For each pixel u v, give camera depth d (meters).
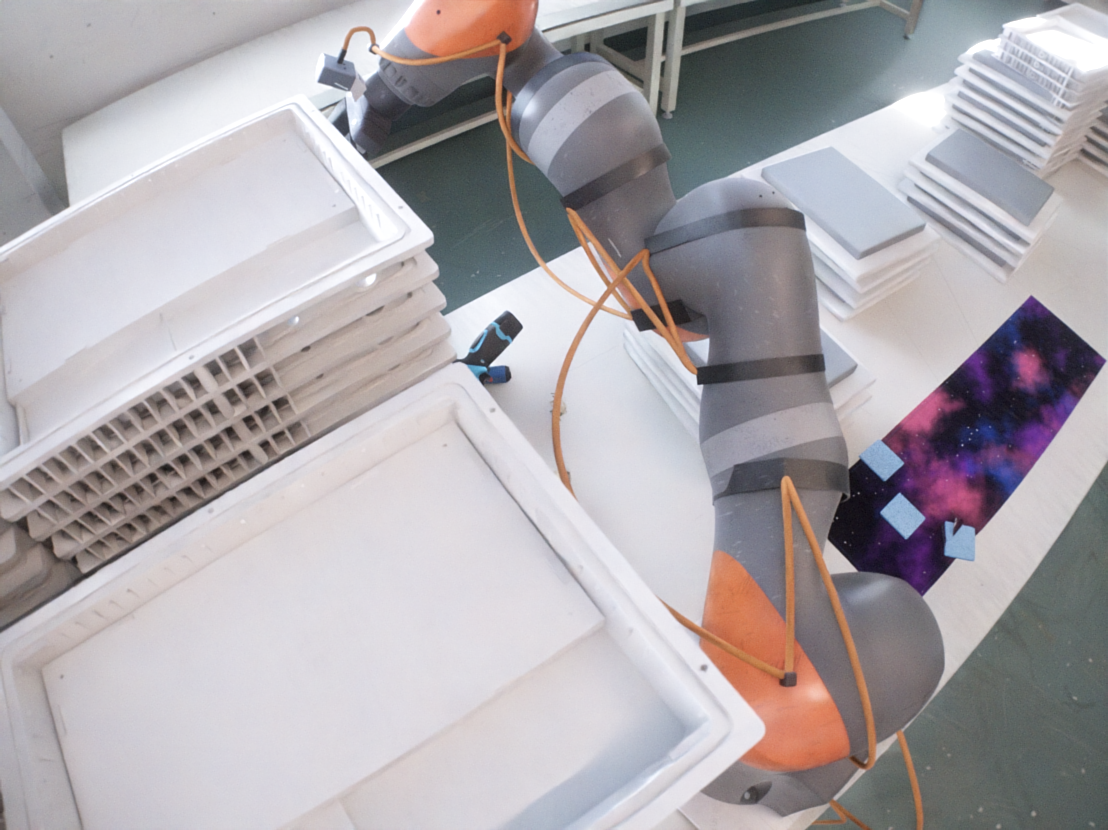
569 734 0.323
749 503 0.559
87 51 1.830
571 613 0.348
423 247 0.438
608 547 0.345
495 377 1.191
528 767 0.313
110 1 1.770
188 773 0.289
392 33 0.677
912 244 1.230
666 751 0.317
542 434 1.150
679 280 0.627
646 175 0.657
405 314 0.484
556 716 0.329
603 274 0.701
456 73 0.693
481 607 0.348
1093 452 1.106
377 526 0.376
